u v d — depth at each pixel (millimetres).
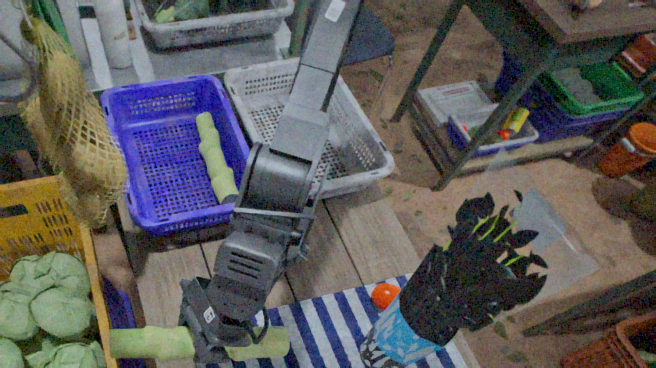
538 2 1239
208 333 395
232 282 319
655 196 1785
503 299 383
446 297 440
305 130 305
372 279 712
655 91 1625
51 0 494
